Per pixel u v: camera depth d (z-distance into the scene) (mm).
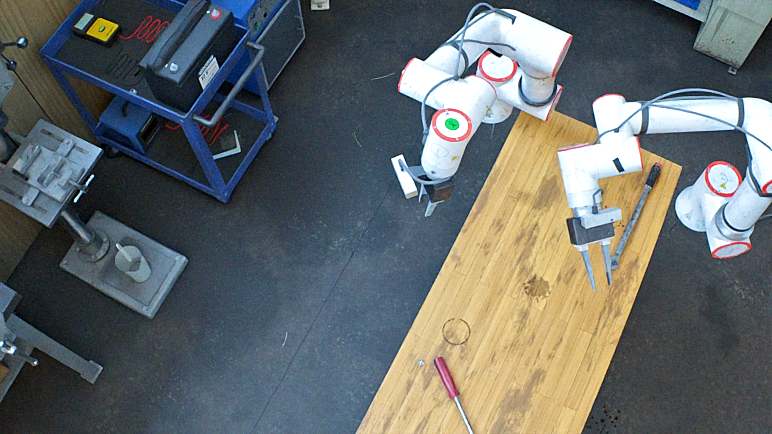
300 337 2947
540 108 2136
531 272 2137
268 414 2822
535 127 2336
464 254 2163
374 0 3645
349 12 3615
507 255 2160
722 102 1661
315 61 3494
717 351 2893
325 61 3493
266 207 3183
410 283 3035
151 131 3094
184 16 2366
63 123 2979
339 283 3038
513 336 2060
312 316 2982
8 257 2988
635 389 2839
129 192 3222
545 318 2080
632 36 3547
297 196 3202
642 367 2875
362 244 3108
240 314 2988
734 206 1835
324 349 2926
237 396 2851
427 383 2010
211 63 2471
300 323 2971
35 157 2219
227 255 3094
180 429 2797
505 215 2212
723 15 3211
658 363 2880
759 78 3448
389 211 3168
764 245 3081
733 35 3282
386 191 3207
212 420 2812
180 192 3218
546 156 2293
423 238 3115
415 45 3525
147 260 3030
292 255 3091
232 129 3189
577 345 2046
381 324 2966
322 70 3471
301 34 3431
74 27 2654
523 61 1782
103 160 3291
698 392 2826
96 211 3132
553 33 1736
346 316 2981
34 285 3045
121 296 2970
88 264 3029
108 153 3231
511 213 2215
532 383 2005
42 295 3026
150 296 2966
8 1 2370
